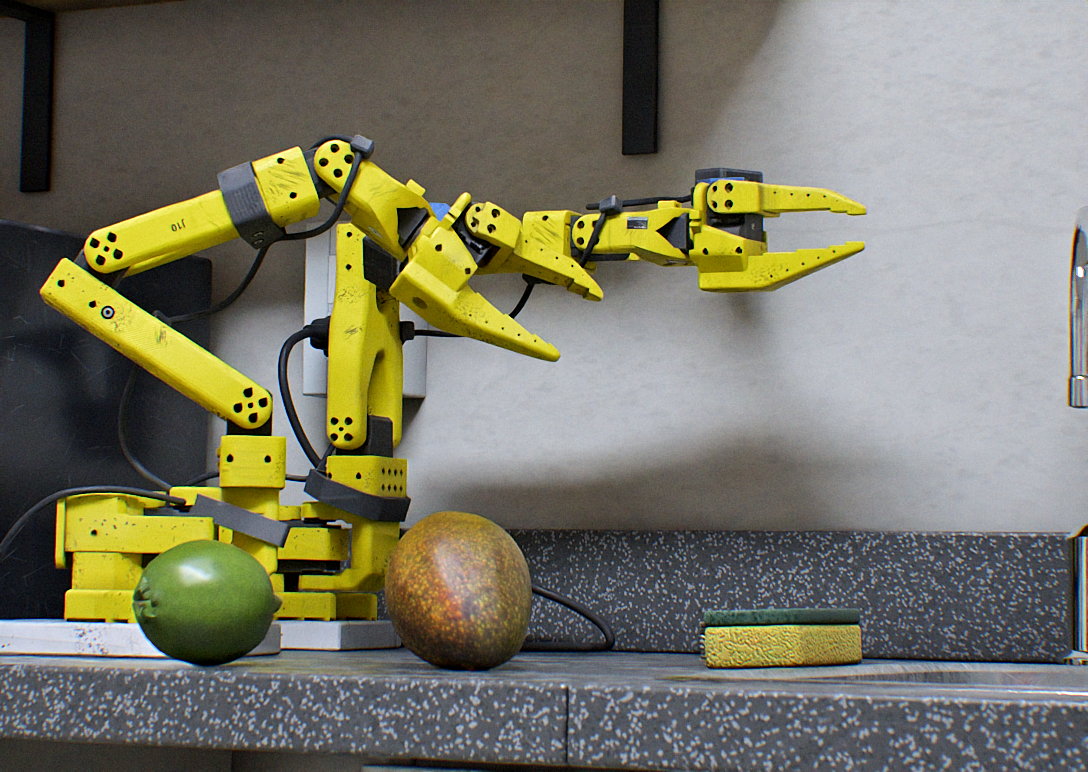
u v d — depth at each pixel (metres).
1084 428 1.782
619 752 1.225
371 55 2.053
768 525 1.874
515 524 1.960
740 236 1.725
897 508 1.834
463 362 1.992
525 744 1.246
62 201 2.168
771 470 1.877
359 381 1.807
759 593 1.853
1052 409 1.793
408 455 2.005
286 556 1.827
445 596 1.388
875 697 1.175
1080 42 1.809
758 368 1.888
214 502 1.593
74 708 1.359
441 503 1.989
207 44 2.120
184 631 1.388
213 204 1.599
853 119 1.875
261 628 1.408
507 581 1.398
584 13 1.976
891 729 1.169
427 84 2.029
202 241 1.603
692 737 1.210
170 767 1.943
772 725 1.194
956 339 1.827
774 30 1.908
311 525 1.830
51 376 1.889
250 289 2.081
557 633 1.918
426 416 2.002
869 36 1.876
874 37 1.874
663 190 1.934
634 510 1.920
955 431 1.821
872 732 1.173
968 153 1.836
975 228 1.828
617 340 1.938
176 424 2.012
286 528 1.589
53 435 1.889
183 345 1.584
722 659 1.507
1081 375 1.587
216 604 1.388
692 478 1.902
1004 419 1.807
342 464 1.810
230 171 1.605
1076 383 1.586
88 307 1.587
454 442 1.989
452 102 2.018
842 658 1.536
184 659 1.402
